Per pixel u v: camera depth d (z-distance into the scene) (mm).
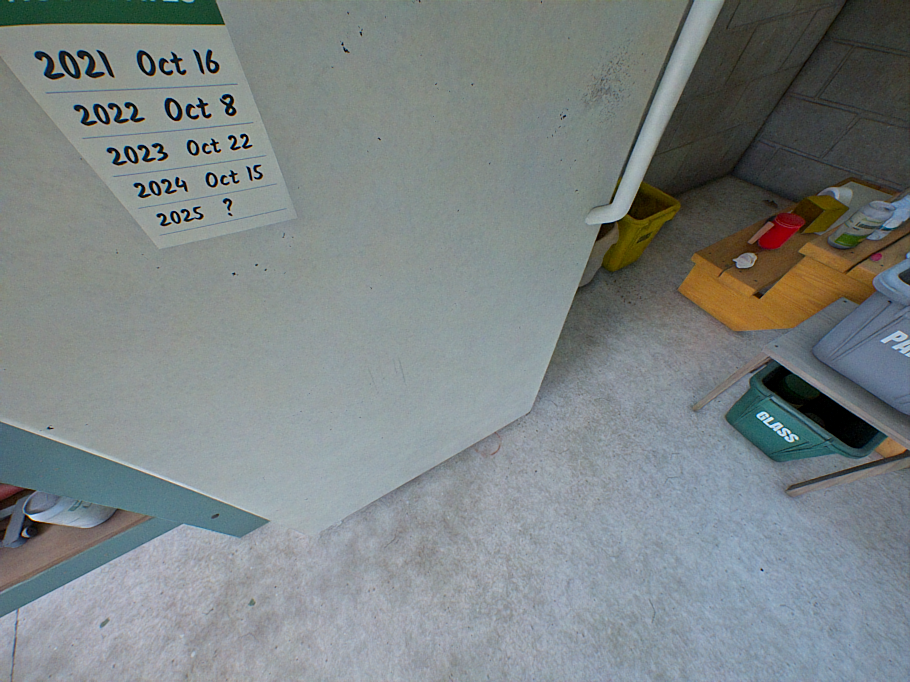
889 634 834
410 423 680
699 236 1770
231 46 201
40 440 451
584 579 884
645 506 989
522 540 937
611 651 803
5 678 786
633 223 1343
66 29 172
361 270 358
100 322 268
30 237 217
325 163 268
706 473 1046
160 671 789
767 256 1347
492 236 424
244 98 218
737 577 891
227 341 335
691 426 1138
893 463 781
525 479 1035
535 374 849
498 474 1044
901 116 1564
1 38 165
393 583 878
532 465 1061
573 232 506
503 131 328
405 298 422
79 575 755
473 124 308
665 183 1855
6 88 176
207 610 849
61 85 183
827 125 1748
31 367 268
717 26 1285
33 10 165
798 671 792
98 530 718
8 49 168
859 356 790
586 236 531
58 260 230
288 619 836
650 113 363
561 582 880
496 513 978
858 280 1008
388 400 573
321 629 824
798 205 1433
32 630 836
